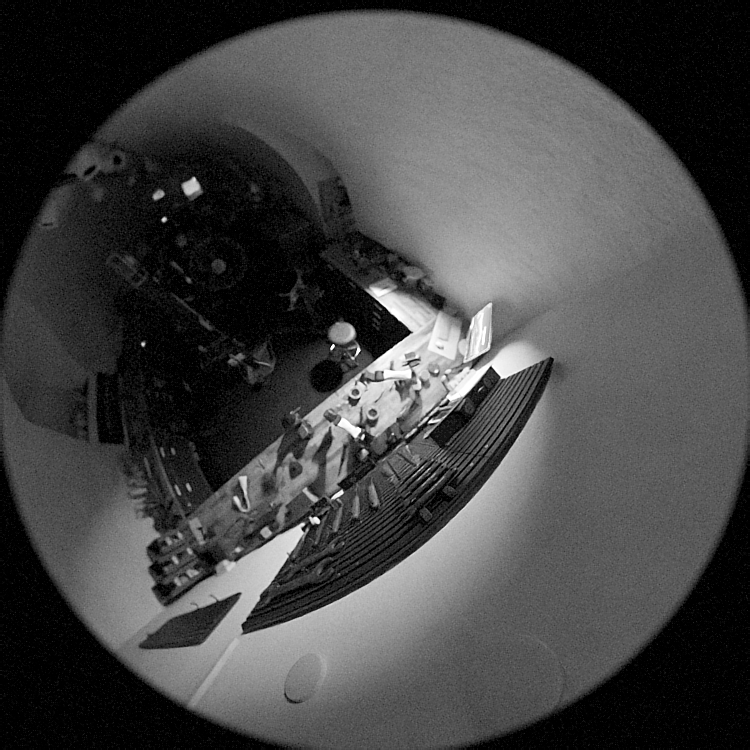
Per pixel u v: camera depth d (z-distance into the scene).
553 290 0.742
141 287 0.599
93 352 0.900
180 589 0.510
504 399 0.500
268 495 1.267
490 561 0.148
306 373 2.463
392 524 0.369
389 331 2.239
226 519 1.144
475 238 0.951
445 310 1.880
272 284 2.942
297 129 0.557
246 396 2.320
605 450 0.127
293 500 1.134
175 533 0.927
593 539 0.070
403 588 0.189
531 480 0.215
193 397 2.248
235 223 3.902
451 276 1.603
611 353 0.205
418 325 1.796
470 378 1.393
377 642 0.103
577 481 0.139
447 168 0.532
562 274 0.592
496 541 0.171
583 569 0.056
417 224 1.290
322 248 3.298
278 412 2.287
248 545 1.067
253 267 3.113
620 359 0.174
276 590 0.275
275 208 2.659
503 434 0.356
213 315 2.722
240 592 0.357
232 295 2.869
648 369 0.105
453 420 0.625
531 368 0.486
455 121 0.221
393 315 1.843
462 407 0.605
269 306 2.787
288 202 2.721
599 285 0.383
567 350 0.388
